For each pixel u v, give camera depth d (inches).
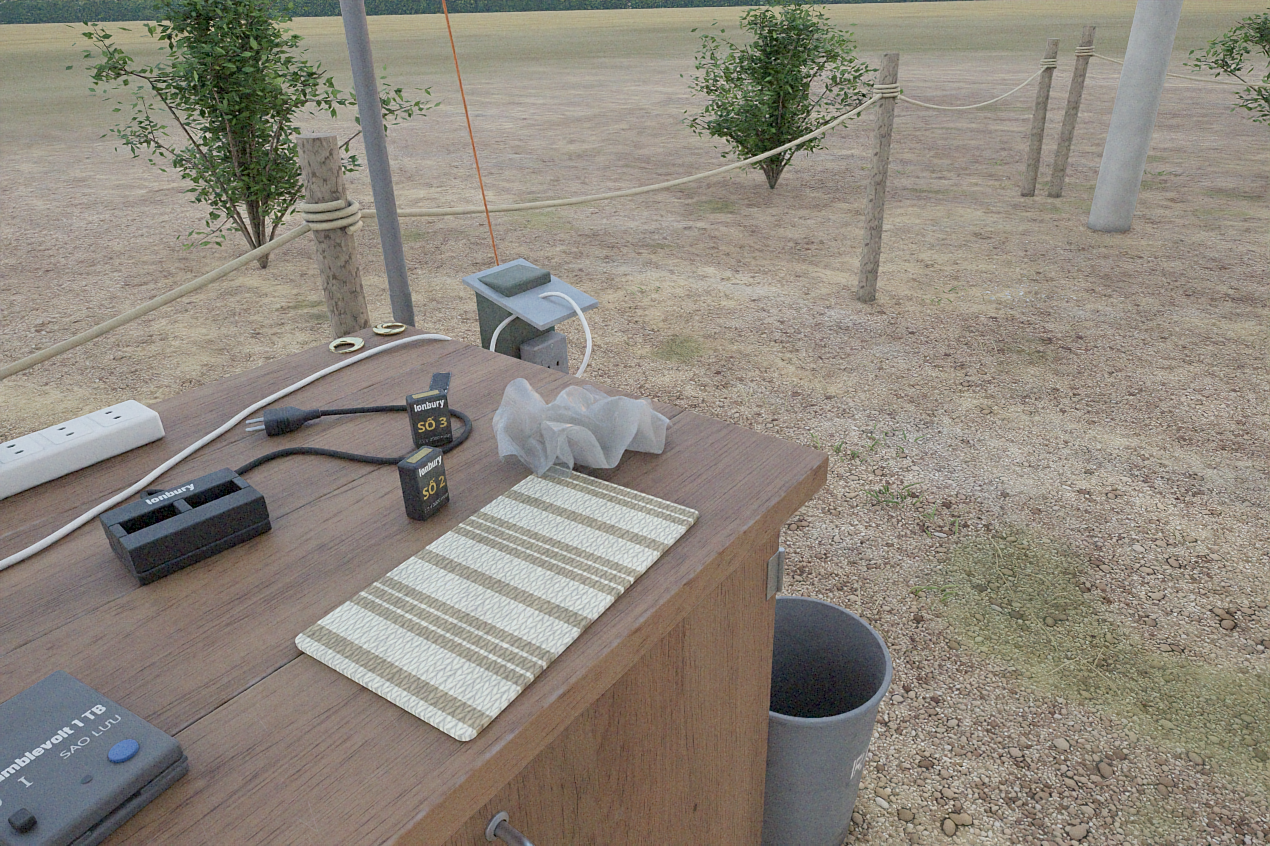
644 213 202.19
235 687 21.39
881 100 126.72
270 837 17.48
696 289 148.32
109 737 18.75
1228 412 100.30
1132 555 75.69
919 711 59.98
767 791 46.55
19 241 194.26
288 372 39.93
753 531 27.76
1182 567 73.93
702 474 30.31
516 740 19.95
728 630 31.28
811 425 100.27
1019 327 127.34
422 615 23.44
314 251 178.89
